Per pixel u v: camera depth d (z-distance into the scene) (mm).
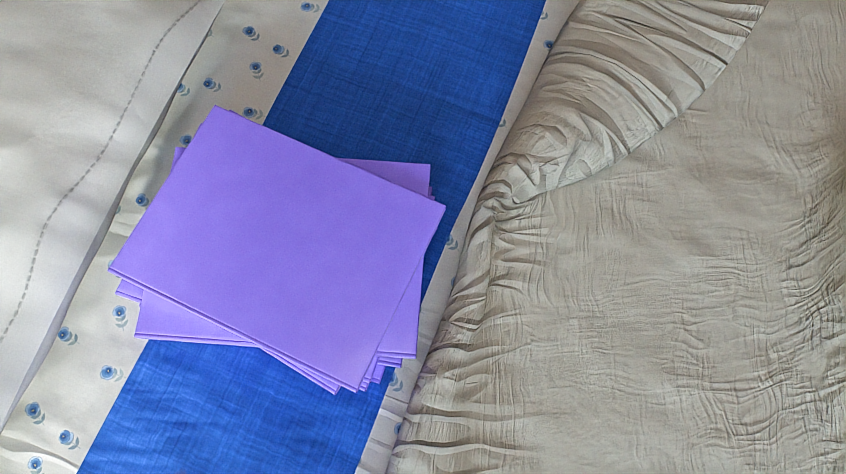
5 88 449
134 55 486
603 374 485
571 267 512
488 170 561
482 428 455
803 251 511
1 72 453
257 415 491
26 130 446
